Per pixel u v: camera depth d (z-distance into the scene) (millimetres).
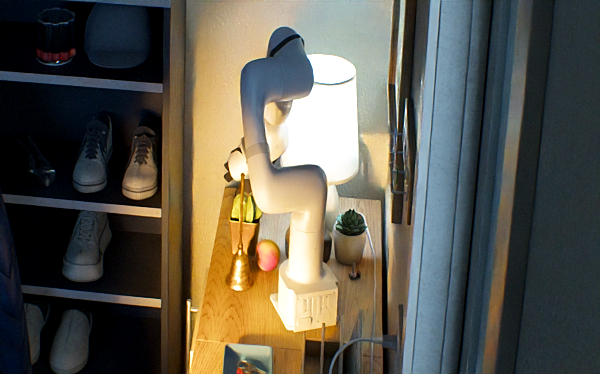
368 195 3508
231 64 3411
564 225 820
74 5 3321
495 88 1842
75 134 3478
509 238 960
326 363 2817
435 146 1993
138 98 3434
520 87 940
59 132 3479
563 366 794
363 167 3483
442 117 1977
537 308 907
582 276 751
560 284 822
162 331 3323
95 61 3149
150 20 3232
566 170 823
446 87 1961
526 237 957
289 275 2953
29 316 3473
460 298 2061
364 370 2818
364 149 3466
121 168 3372
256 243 3175
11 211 3565
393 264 2896
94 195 3246
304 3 3345
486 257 1929
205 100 3448
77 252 3316
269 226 3308
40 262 3400
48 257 3423
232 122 3464
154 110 3442
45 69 3137
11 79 3122
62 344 3408
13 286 3058
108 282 3342
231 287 3057
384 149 3462
